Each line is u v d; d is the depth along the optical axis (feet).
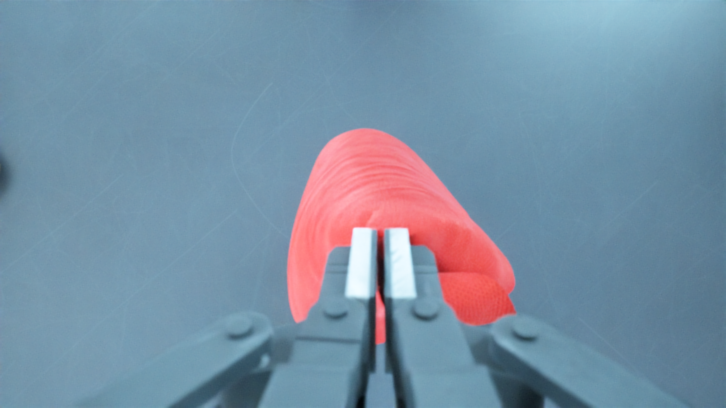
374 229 0.421
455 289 0.462
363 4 1.315
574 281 1.300
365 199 0.553
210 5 1.324
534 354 0.260
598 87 1.300
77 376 1.331
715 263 1.292
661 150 1.296
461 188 1.308
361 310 0.301
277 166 1.319
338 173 0.759
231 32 1.323
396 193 0.578
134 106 1.329
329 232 0.555
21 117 1.336
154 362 0.259
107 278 1.329
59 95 1.334
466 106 1.308
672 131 1.295
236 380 0.263
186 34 1.326
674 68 1.295
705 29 1.294
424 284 0.358
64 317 1.332
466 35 1.308
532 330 0.272
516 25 1.305
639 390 0.235
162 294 1.326
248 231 1.321
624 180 1.298
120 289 1.329
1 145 1.337
